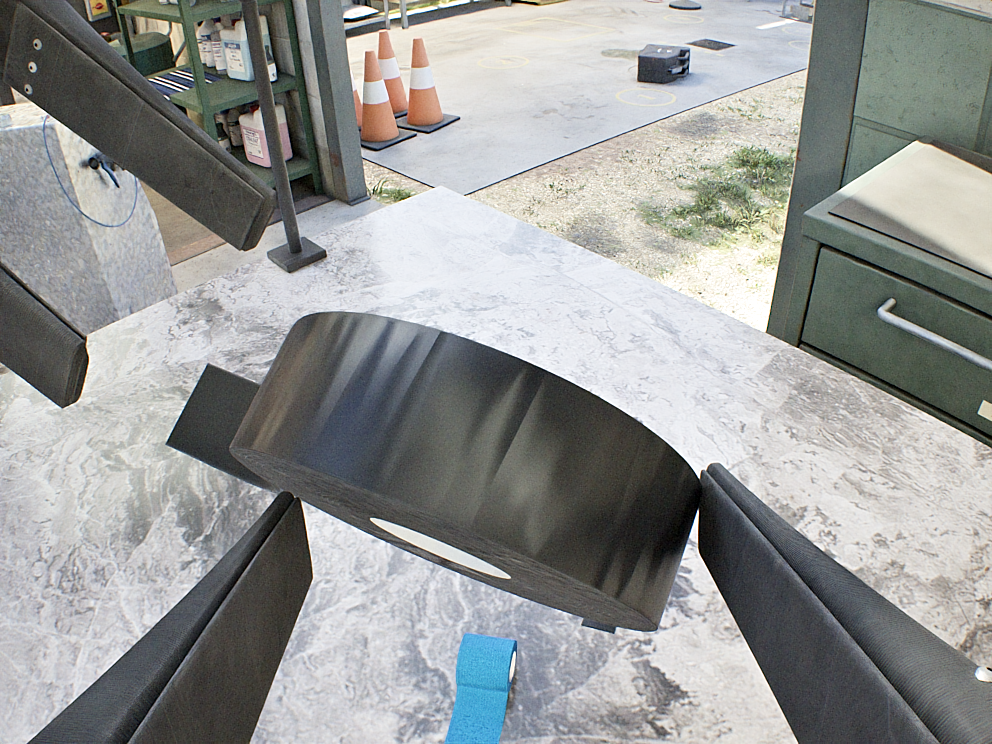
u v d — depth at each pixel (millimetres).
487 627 523
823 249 831
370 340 110
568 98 4117
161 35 3467
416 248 982
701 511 127
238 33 2815
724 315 822
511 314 844
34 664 498
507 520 98
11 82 157
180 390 764
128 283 2063
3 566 575
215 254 2820
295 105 3071
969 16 924
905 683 61
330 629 526
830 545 557
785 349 766
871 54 1078
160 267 2225
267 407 116
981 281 698
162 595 553
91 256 1911
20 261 1960
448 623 527
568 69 4624
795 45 5171
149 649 76
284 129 3099
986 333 708
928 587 514
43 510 629
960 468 609
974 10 914
